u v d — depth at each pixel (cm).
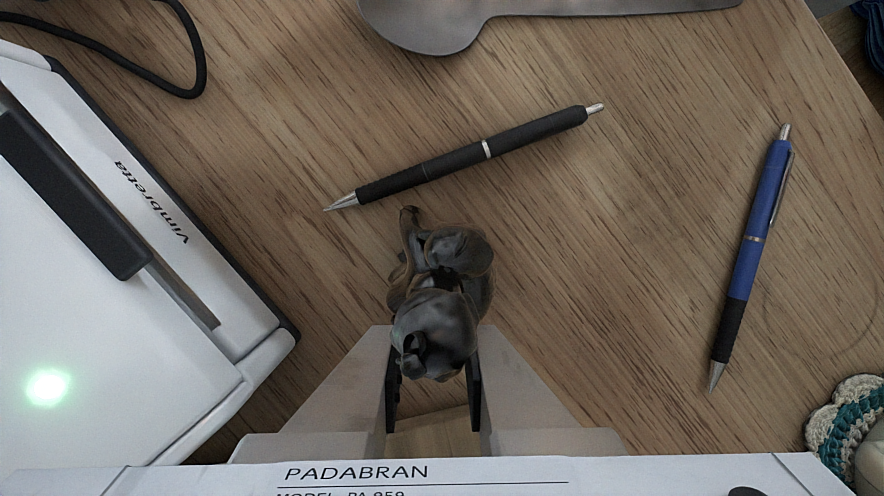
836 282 27.8
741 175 26.9
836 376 28.4
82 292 15.8
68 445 14.5
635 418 28.1
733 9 25.8
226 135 25.3
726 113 26.4
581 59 25.7
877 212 27.5
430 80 25.5
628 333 27.5
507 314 27.1
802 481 8.0
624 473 8.1
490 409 11.4
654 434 28.3
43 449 14.2
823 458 28.5
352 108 25.4
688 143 26.5
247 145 25.4
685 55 26.0
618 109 26.1
